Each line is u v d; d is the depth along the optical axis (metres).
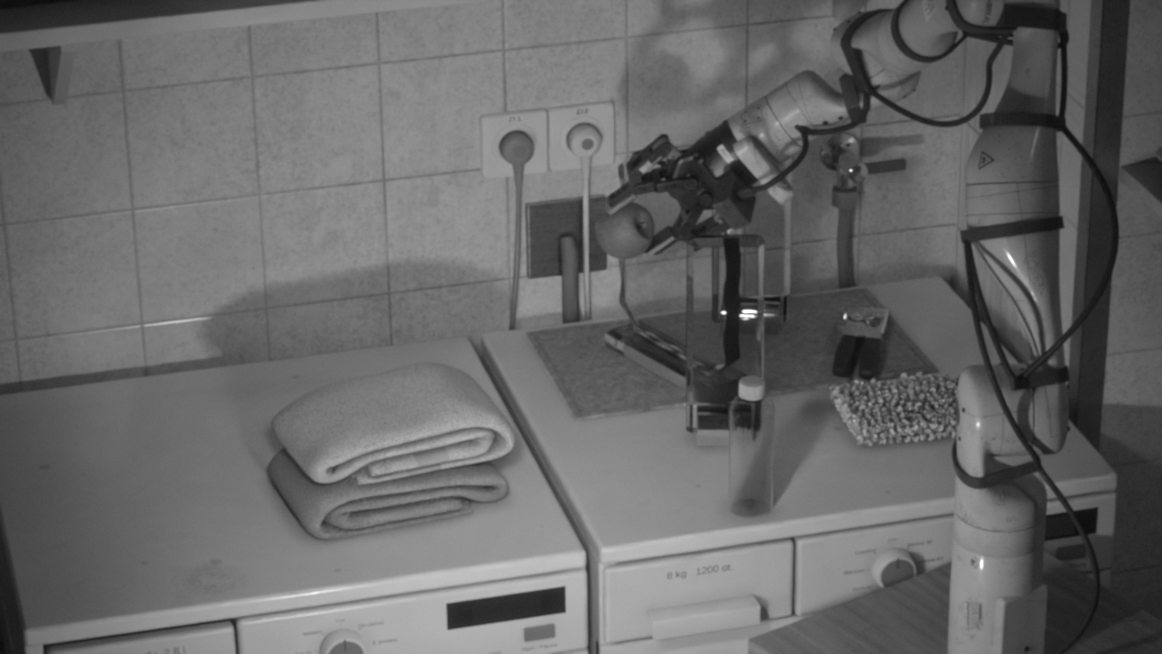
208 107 3.589
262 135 3.622
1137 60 3.421
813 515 3.349
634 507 3.370
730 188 3.309
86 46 3.518
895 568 3.372
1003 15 3.003
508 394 3.648
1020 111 3.021
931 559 3.404
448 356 3.709
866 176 3.772
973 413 3.013
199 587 3.226
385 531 3.328
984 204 3.019
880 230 3.896
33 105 3.532
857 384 3.583
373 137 3.660
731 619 3.337
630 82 3.717
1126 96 3.437
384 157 3.675
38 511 3.376
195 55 3.558
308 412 3.373
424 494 3.333
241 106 3.600
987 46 3.732
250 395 3.623
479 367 3.682
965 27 3.021
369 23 3.597
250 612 3.210
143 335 3.692
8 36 3.249
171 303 3.684
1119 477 3.659
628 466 3.455
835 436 3.513
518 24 3.647
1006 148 3.011
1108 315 3.554
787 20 3.736
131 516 3.364
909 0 3.172
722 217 3.319
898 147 3.852
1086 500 3.427
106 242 3.628
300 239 3.692
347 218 3.697
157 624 3.187
